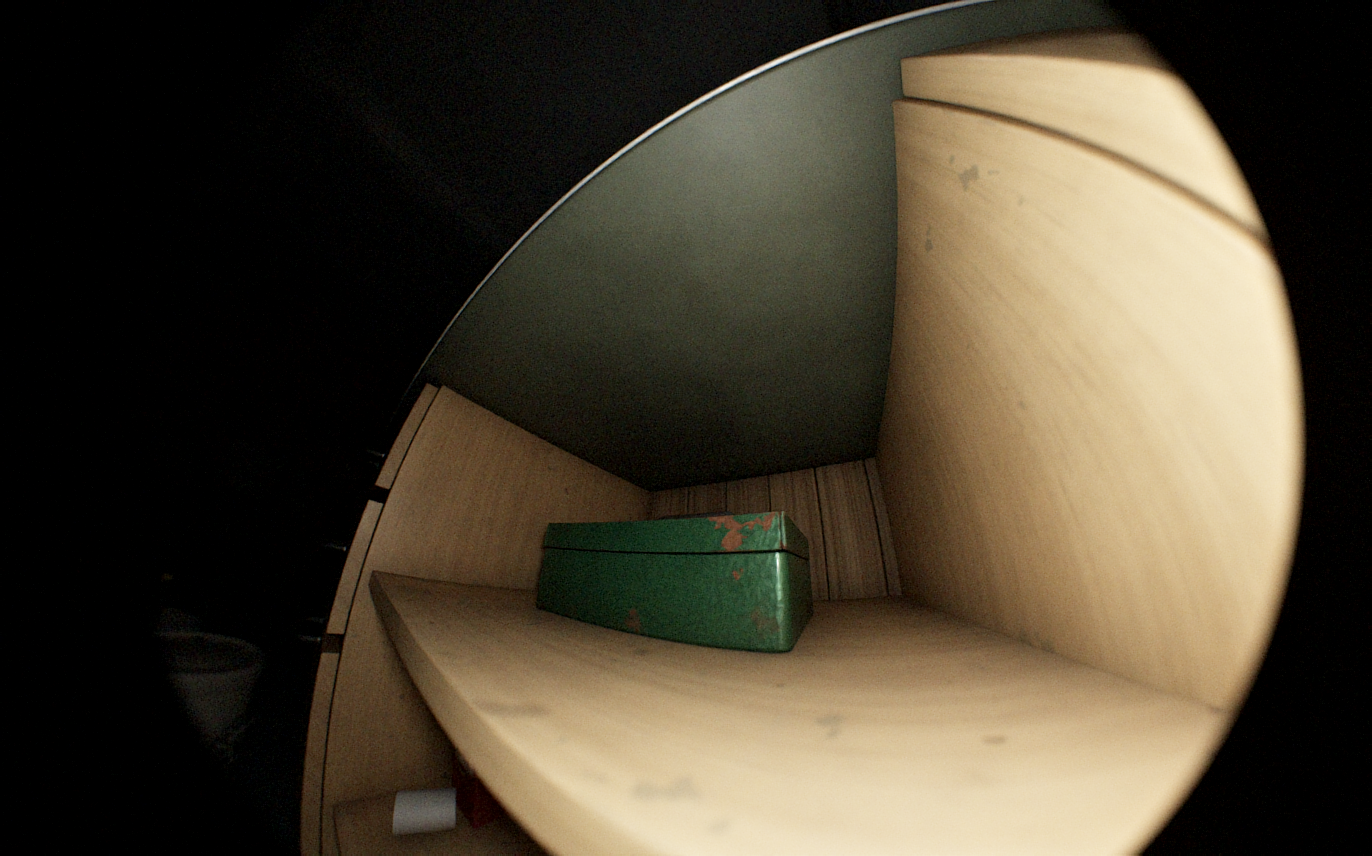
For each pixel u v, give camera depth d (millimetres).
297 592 1062
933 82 59
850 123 100
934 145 77
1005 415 95
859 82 82
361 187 1076
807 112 99
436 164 1140
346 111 588
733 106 99
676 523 202
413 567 235
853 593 404
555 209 146
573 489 491
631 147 116
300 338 1616
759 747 52
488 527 334
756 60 880
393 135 856
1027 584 85
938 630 138
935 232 108
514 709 57
